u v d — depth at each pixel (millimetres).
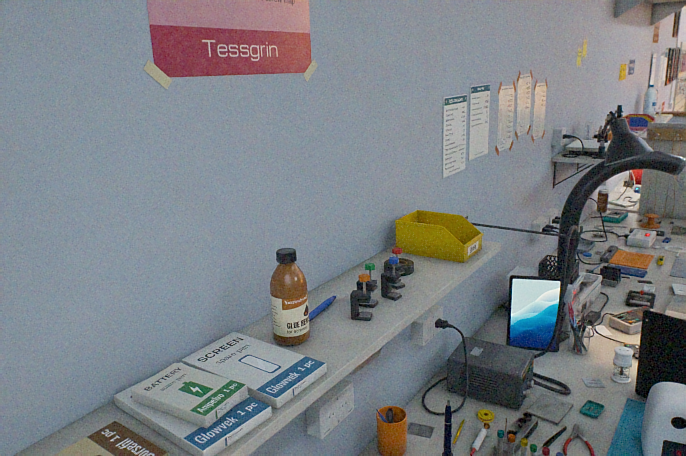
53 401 683
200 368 792
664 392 1227
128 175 729
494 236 1940
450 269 1166
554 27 2212
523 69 1968
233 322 925
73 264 682
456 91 1531
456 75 1518
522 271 1981
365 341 878
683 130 2945
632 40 3710
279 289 845
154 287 785
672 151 2975
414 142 1368
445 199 1562
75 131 663
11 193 612
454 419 1440
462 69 1545
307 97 1009
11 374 637
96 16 666
